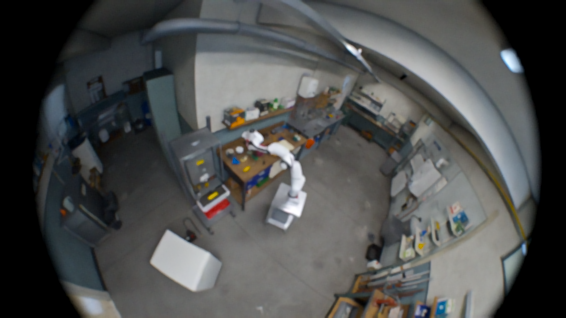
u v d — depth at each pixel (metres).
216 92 1.274
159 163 2.324
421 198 2.053
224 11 0.704
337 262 2.015
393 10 0.340
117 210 1.353
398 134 5.058
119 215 1.328
